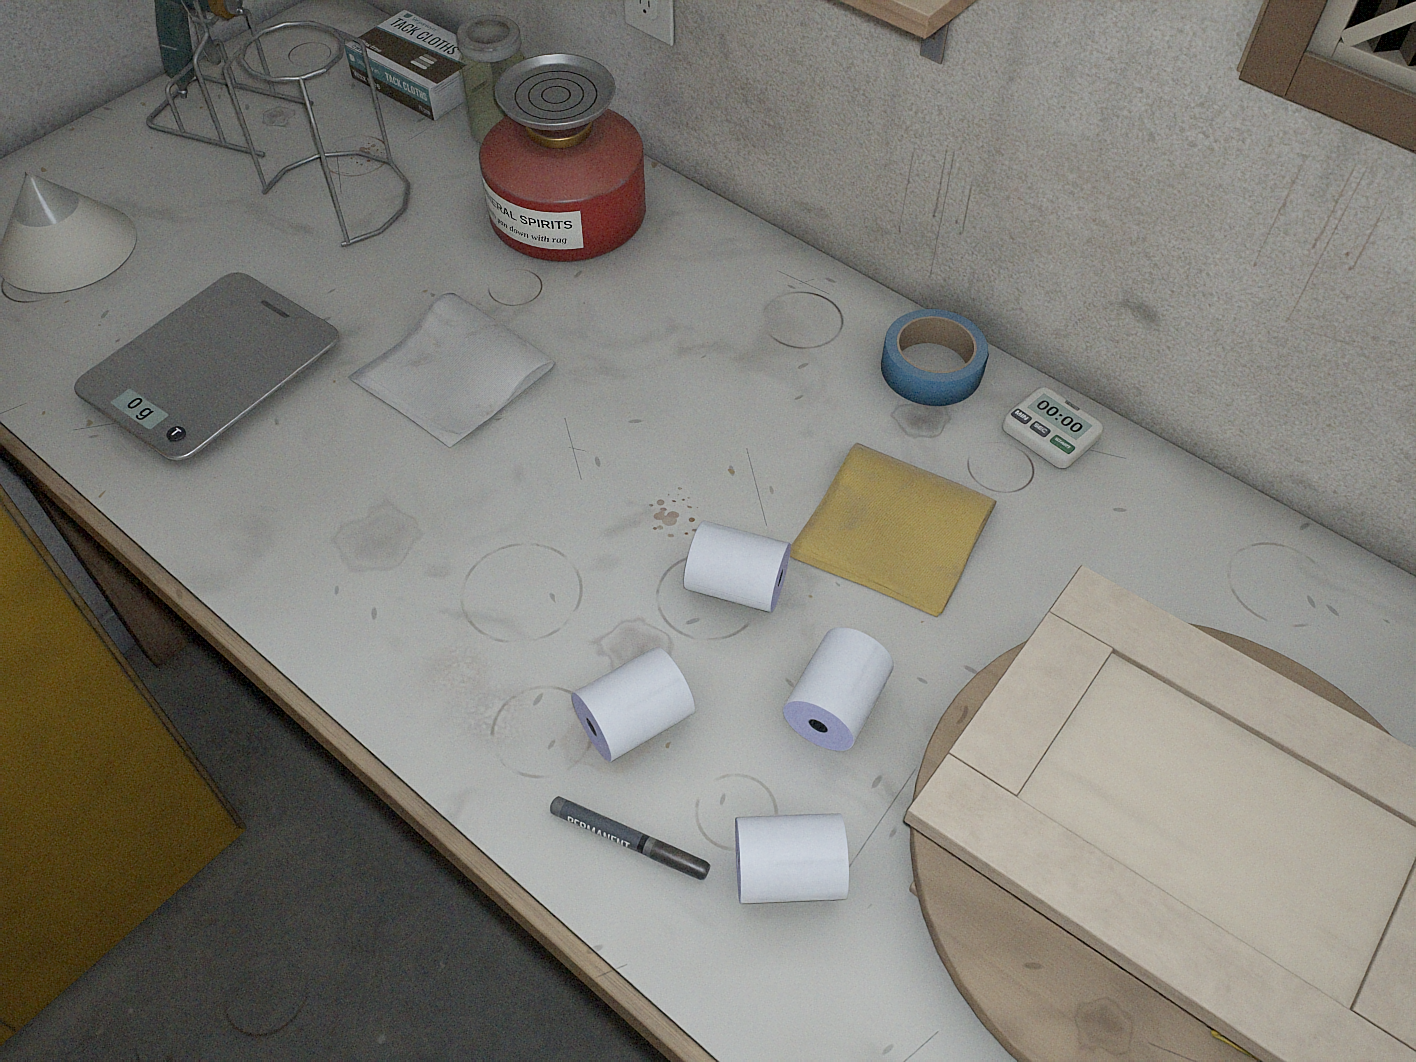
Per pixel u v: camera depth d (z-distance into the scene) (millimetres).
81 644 1390
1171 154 1037
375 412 1245
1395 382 1032
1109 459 1217
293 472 1198
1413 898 847
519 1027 1741
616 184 1326
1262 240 1031
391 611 1105
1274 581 1133
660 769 1016
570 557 1142
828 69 1225
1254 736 927
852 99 1229
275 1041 1727
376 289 1351
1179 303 1125
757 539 1080
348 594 1115
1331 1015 801
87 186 1450
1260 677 949
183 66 1482
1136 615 982
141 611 1974
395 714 1044
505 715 1045
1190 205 1055
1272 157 980
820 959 926
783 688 1062
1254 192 1009
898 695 1059
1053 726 923
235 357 1264
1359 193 952
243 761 1979
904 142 1220
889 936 937
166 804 1669
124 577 1906
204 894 1850
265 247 1390
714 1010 903
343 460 1208
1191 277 1099
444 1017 1748
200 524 1160
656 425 1238
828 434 1233
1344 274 1002
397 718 1042
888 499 1168
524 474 1199
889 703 1055
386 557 1140
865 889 958
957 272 1282
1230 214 1035
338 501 1178
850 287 1360
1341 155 943
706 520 1168
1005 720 925
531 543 1151
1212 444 1202
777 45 1250
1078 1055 850
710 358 1294
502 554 1143
